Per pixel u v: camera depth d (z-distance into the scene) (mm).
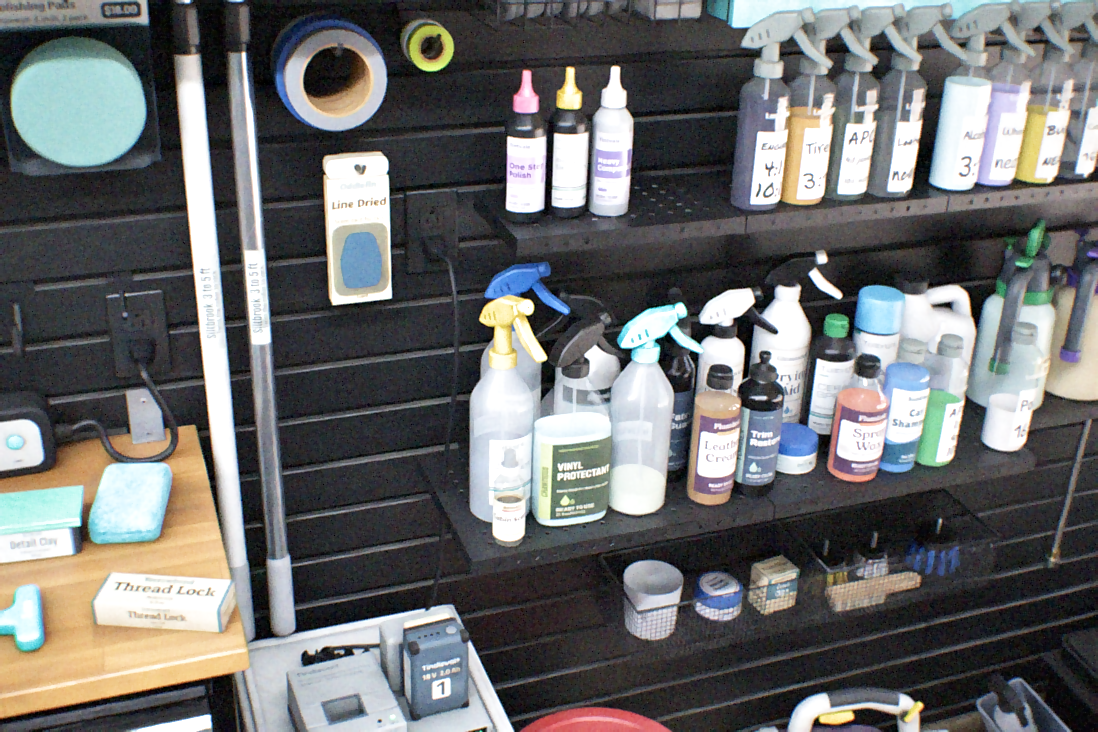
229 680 1268
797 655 2223
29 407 1449
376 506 1781
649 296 1788
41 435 1465
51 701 1162
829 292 1763
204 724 1245
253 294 1486
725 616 1964
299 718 1529
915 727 2095
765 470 1676
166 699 1252
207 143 1401
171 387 1597
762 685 2225
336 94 1467
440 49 1443
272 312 1615
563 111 1492
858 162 1609
